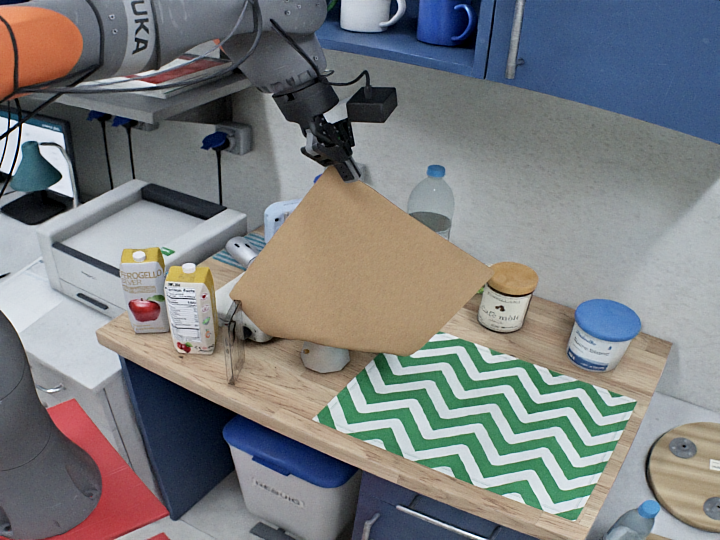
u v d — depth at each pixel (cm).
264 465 156.6
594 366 122.6
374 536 128.4
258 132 158.8
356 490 170.8
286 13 73.2
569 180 125.5
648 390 119.6
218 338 128.6
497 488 100.2
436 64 93.2
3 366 71.9
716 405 134.6
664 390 140.4
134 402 147.2
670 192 115.3
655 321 132.4
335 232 101.6
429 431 110.6
